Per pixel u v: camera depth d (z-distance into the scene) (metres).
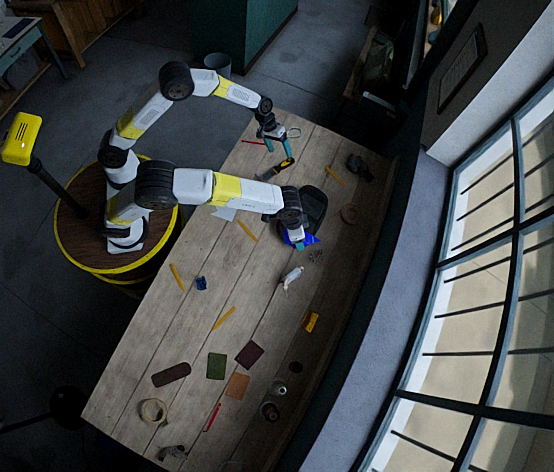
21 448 1.761
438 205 0.899
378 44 2.160
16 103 2.655
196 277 1.210
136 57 2.732
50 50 2.277
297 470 0.707
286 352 1.118
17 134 0.689
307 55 2.683
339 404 0.748
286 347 1.123
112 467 1.741
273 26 2.556
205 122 2.442
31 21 1.926
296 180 1.311
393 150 1.475
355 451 0.708
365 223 1.249
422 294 0.820
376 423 0.726
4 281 2.115
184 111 2.484
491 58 0.568
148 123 0.968
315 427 0.842
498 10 0.529
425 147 0.965
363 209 1.267
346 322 1.067
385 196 1.223
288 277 1.108
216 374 1.101
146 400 1.081
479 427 0.386
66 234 1.230
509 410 0.333
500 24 0.518
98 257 1.197
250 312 1.163
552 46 0.354
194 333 1.147
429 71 1.172
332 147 1.358
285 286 1.086
